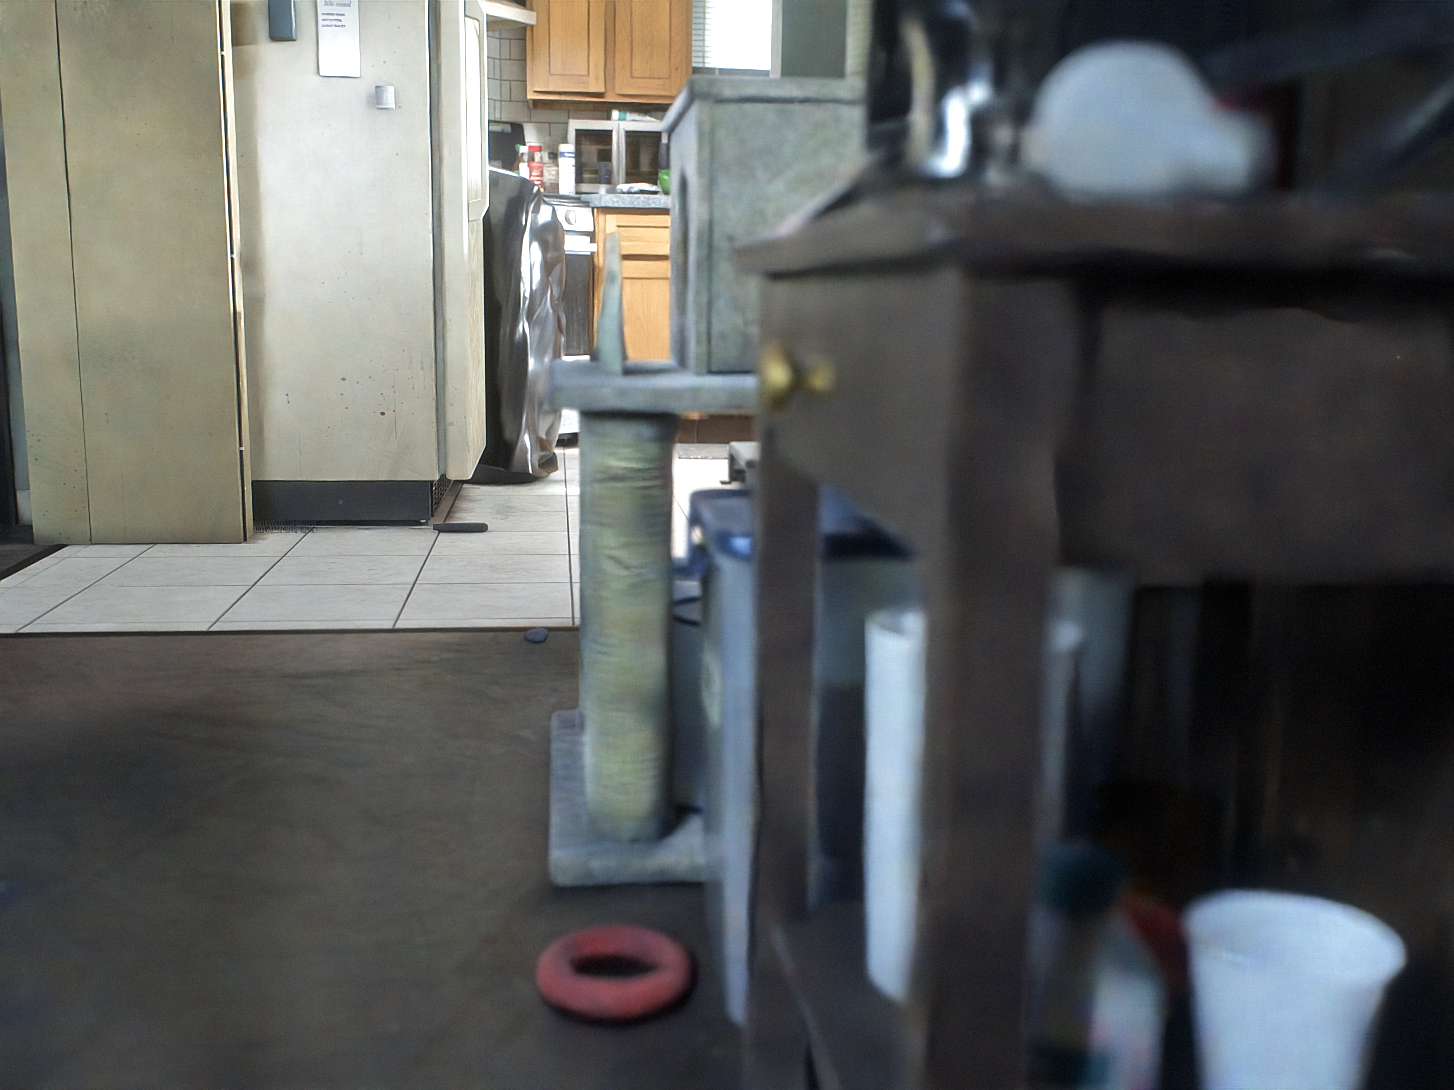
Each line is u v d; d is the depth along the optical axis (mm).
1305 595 961
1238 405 488
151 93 2951
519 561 2987
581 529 1700
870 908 866
